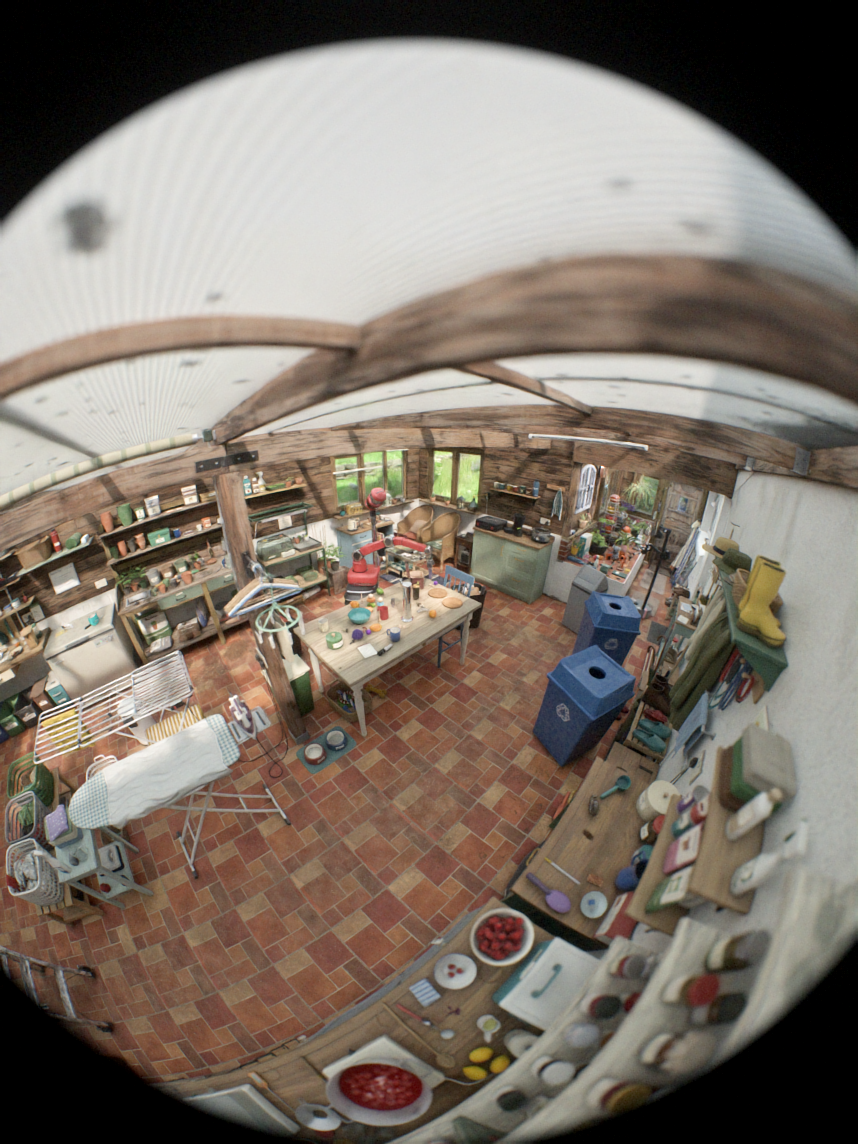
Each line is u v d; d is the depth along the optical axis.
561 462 3.752
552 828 1.749
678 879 0.437
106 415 0.527
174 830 1.524
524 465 4.155
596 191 0.086
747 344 0.124
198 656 3.264
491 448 4.480
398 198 0.130
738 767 0.473
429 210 0.148
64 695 2.133
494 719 2.679
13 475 0.523
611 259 0.168
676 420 1.027
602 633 2.750
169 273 0.153
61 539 2.062
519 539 4.187
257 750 2.294
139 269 0.122
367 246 0.205
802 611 0.616
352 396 1.235
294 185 0.095
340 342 0.424
